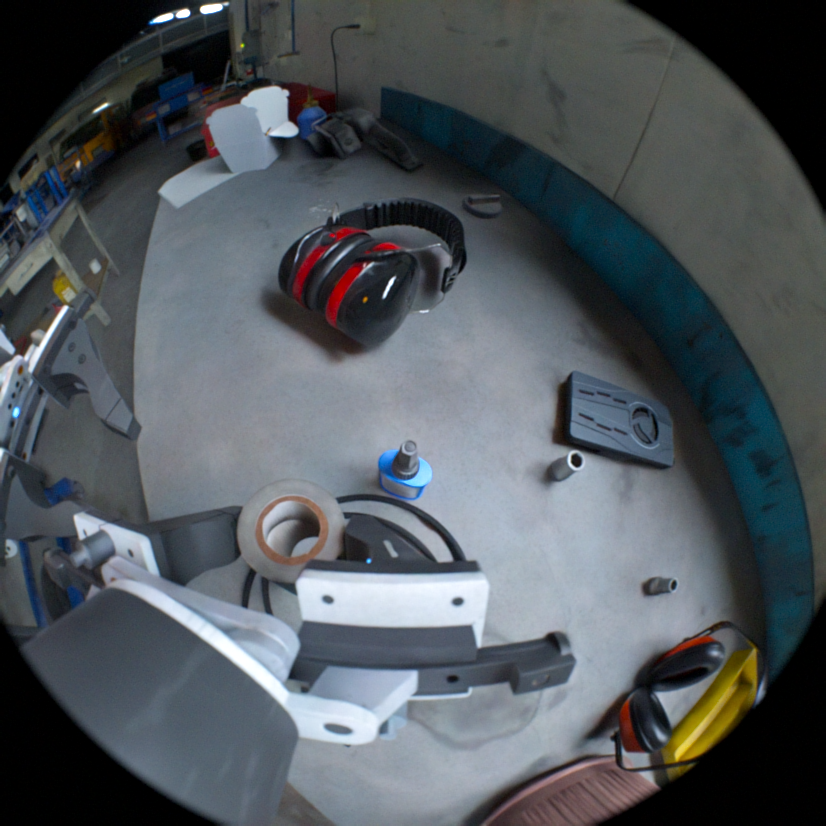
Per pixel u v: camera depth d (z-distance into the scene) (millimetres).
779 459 204
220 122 396
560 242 465
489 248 435
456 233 338
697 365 323
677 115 169
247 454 288
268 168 550
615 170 327
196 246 422
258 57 1640
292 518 146
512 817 87
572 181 380
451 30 343
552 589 248
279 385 321
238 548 123
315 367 332
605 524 276
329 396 319
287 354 337
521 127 427
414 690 54
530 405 328
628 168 304
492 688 205
